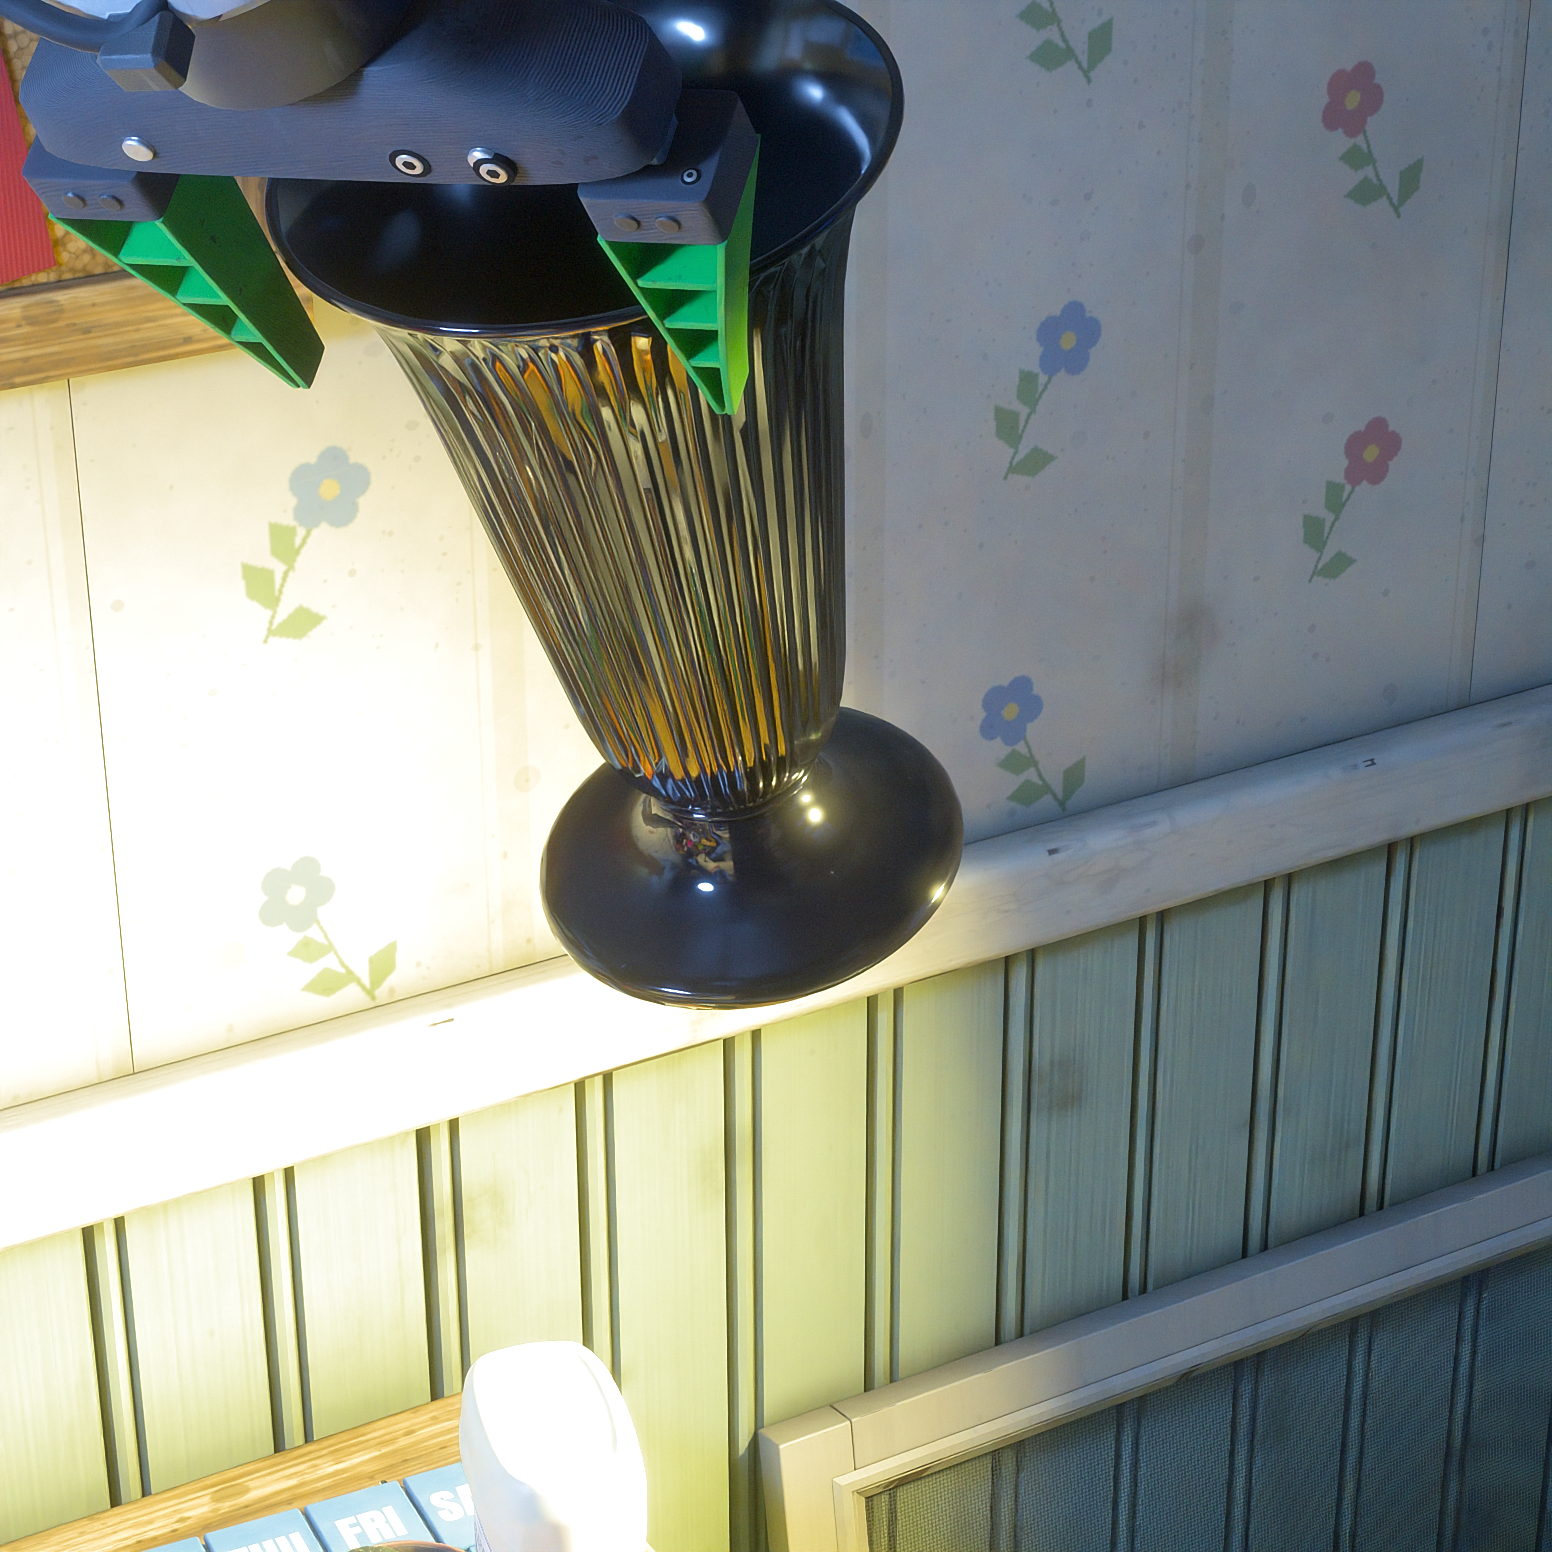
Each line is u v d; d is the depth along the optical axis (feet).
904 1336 4.269
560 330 2.176
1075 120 3.759
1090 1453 4.514
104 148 2.076
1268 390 4.037
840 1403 4.239
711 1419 4.156
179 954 3.578
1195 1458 4.623
